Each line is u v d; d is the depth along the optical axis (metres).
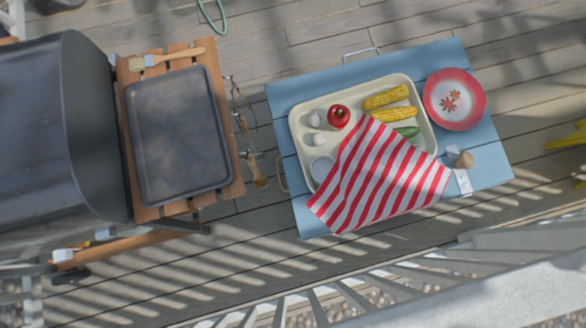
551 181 1.646
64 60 0.641
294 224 1.590
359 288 1.526
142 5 1.861
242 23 1.837
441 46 1.224
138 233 1.263
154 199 0.775
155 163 0.795
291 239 1.574
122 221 0.723
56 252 1.331
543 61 1.792
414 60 1.211
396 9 1.862
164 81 0.839
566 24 1.844
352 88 1.152
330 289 1.393
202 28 1.829
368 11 1.858
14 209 0.589
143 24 1.834
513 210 1.610
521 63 1.789
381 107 1.166
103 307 1.503
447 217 1.601
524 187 1.636
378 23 1.841
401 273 1.277
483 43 1.818
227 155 0.784
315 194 1.067
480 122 1.157
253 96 1.739
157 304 1.507
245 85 1.753
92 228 0.695
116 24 1.833
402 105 1.168
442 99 1.174
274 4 1.866
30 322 1.360
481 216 1.602
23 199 0.587
